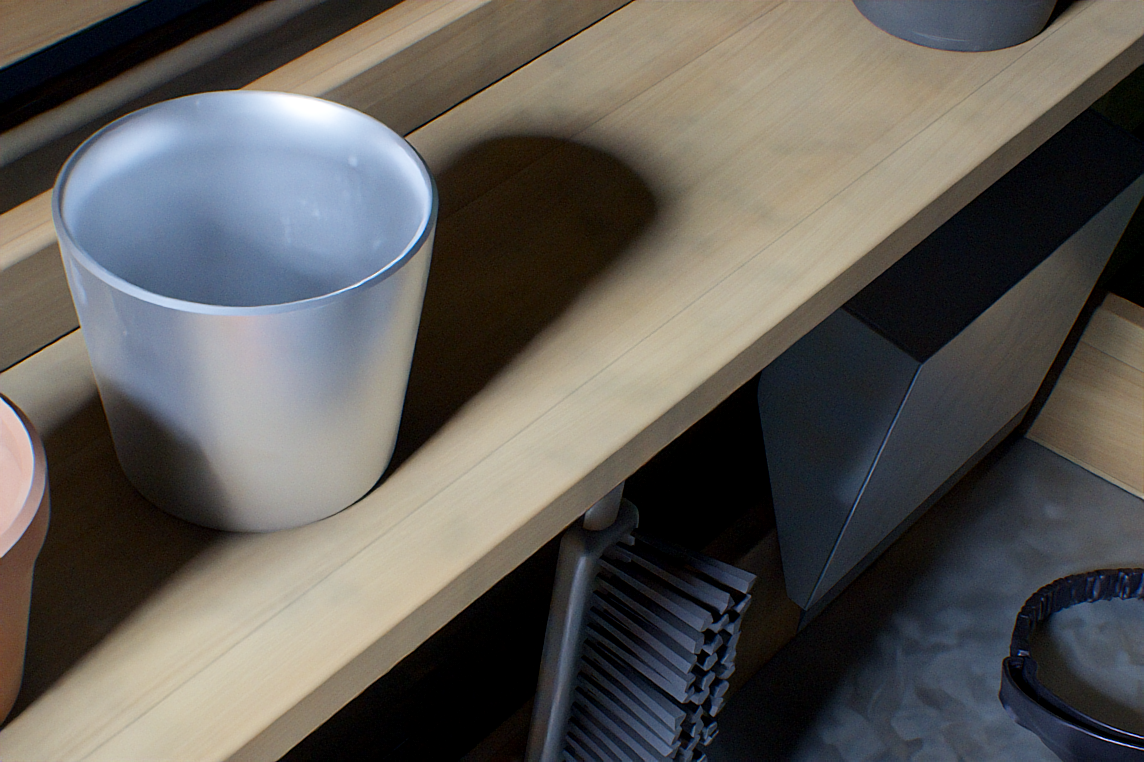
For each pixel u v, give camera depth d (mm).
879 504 1018
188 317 479
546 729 881
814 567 1019
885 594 1146
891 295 934
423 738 1033
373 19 657
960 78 719
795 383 964
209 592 523
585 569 811
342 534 540
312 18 686
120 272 546
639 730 844
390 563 534
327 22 693
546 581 1030
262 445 511
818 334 940
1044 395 1222
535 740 890
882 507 1028
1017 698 1044
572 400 584
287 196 559
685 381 593
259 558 532
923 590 1150
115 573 525
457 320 607
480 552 540
